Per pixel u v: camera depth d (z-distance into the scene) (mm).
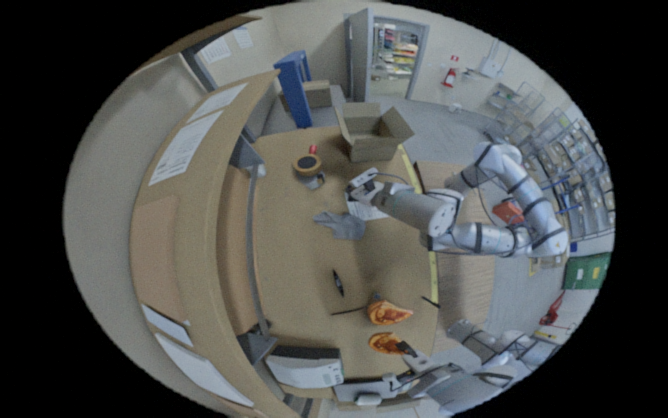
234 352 104
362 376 381
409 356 225
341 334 477
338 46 907
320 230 599
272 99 1028
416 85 1702
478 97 1571
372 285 534
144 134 162
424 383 101
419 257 553
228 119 210
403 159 673
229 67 336
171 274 128
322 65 1329
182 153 195
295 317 505
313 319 501
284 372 278
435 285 516
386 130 613
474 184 560
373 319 437
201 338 106
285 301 526
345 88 1908
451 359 920
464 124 1915
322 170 670
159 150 218
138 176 191
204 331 111
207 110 243
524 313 951
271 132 896
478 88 1310
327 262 565
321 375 285
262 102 859
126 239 155
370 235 586
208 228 155
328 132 739
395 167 662
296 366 299
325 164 679
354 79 1563
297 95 600
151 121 162
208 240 152
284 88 532
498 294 1169
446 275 612
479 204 697
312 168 612
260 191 658
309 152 653
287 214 622
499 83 869
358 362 420
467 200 707
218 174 177
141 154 181
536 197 237
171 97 176
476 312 529
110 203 110
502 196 1517
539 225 230
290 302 524
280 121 929
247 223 357
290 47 834
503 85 828
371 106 564
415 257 554
